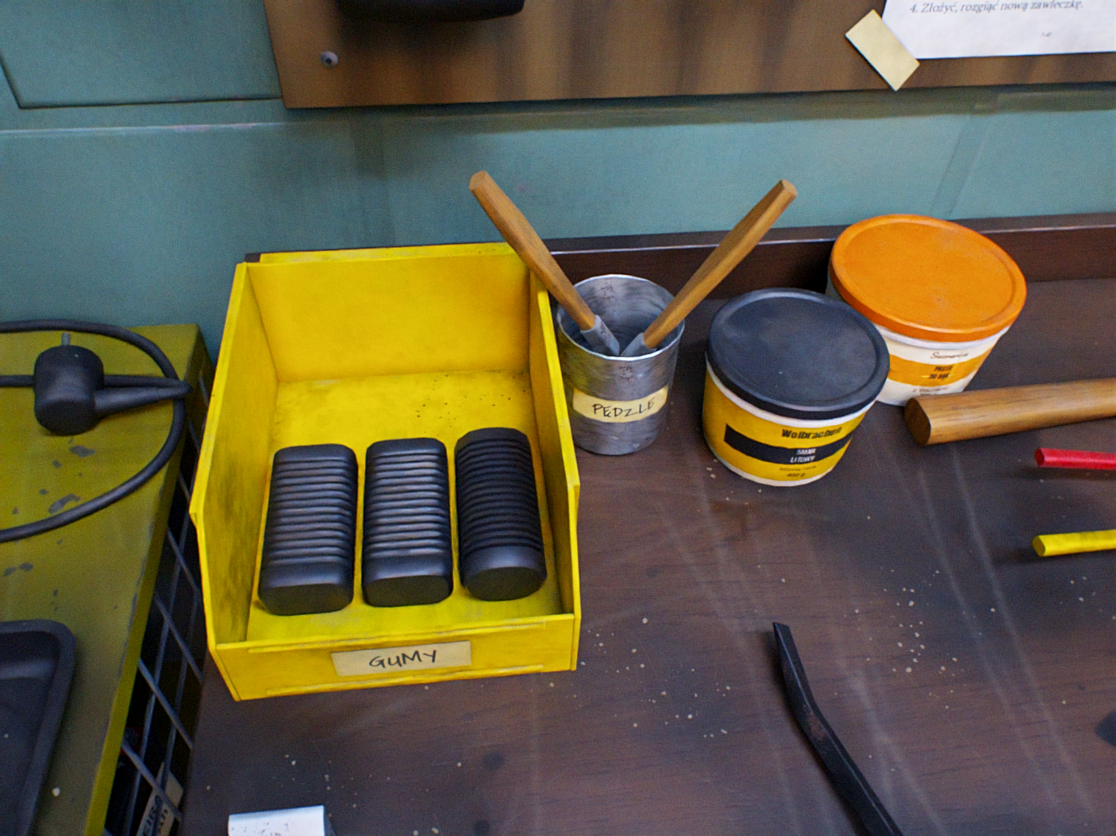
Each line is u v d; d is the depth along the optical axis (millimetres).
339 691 458
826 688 465
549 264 503
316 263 532
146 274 625
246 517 489
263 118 554
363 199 603
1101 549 501
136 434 517
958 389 598
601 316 573
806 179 628
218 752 435
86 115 540
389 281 547
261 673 436
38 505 482
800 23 526
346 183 591
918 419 575
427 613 484
